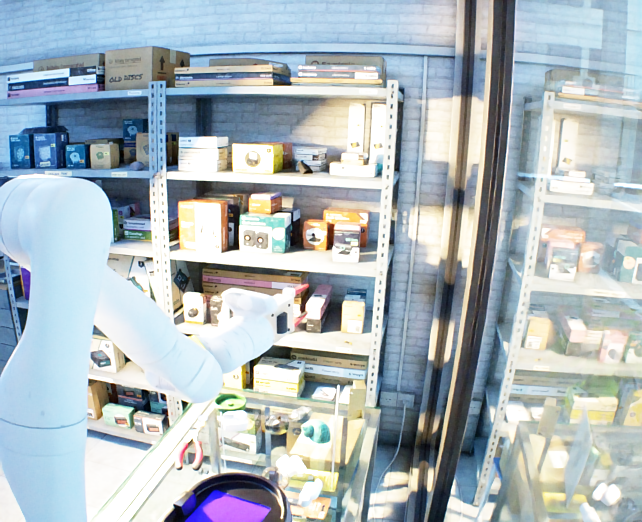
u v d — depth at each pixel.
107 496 2.127
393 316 2.448
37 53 2.402
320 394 2.277
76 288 0.426
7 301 2.404
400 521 2.085
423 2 1.997
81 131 2.484
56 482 0.429
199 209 2.044
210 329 2.164
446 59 2.054
